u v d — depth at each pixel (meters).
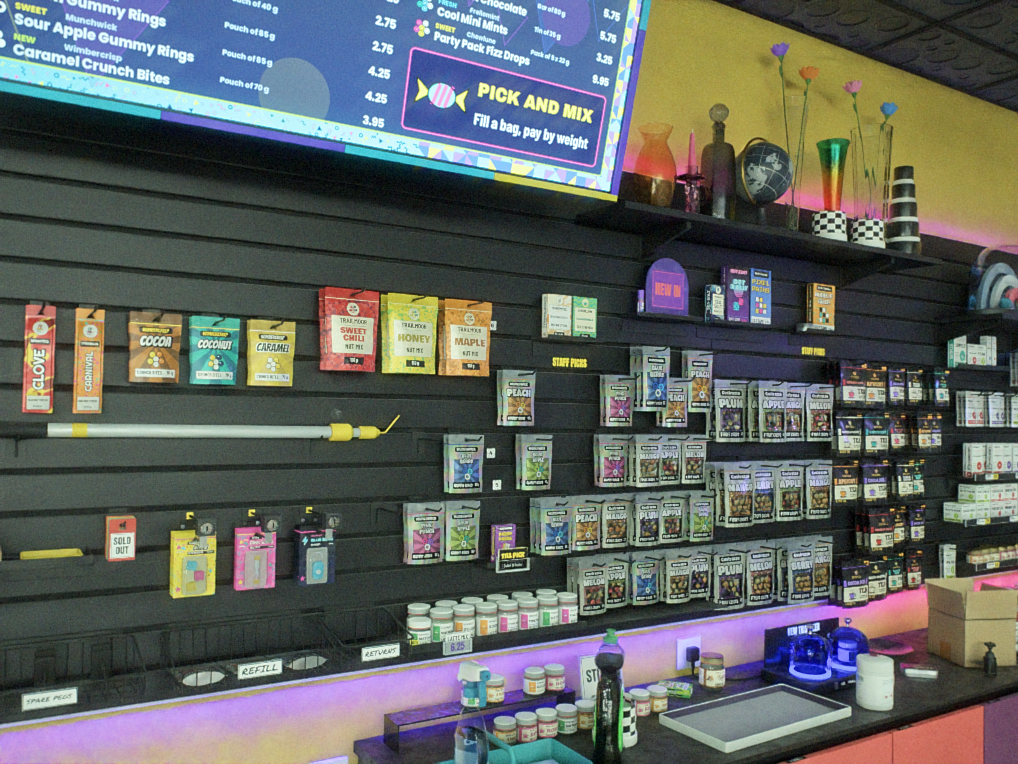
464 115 1.649
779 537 2.561
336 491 1.840
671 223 2.174
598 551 2.208
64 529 1.566
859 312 2.778
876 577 2.699
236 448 1.731
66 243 1.576
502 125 1.695
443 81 1.611
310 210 1.820
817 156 2.713
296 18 1.453
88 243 1.595
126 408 1.625
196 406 1.692
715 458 2.437
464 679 1.599
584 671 2.086
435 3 1.567
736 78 2.529
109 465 1.607
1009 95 3.197
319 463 1.823
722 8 2.503
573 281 2.199
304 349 1.808
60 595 1.575
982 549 2.980
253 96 1.449
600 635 2.207
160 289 1.660
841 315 2.730
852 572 2.601
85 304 1.596
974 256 3.132
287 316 1.790
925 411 2.984
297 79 1.478
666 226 2.202
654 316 2.227
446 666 1.993
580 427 2.182
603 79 1.786
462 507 1.975
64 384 1.571
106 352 1.608
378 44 1.533
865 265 2.661
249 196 1.753
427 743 1.860
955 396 3.048
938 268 3.012
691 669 2.394
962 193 3.134
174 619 1.663
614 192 1.862
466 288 2.016
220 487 1.713
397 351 1.835
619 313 2.258
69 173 1.580
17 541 1.526
